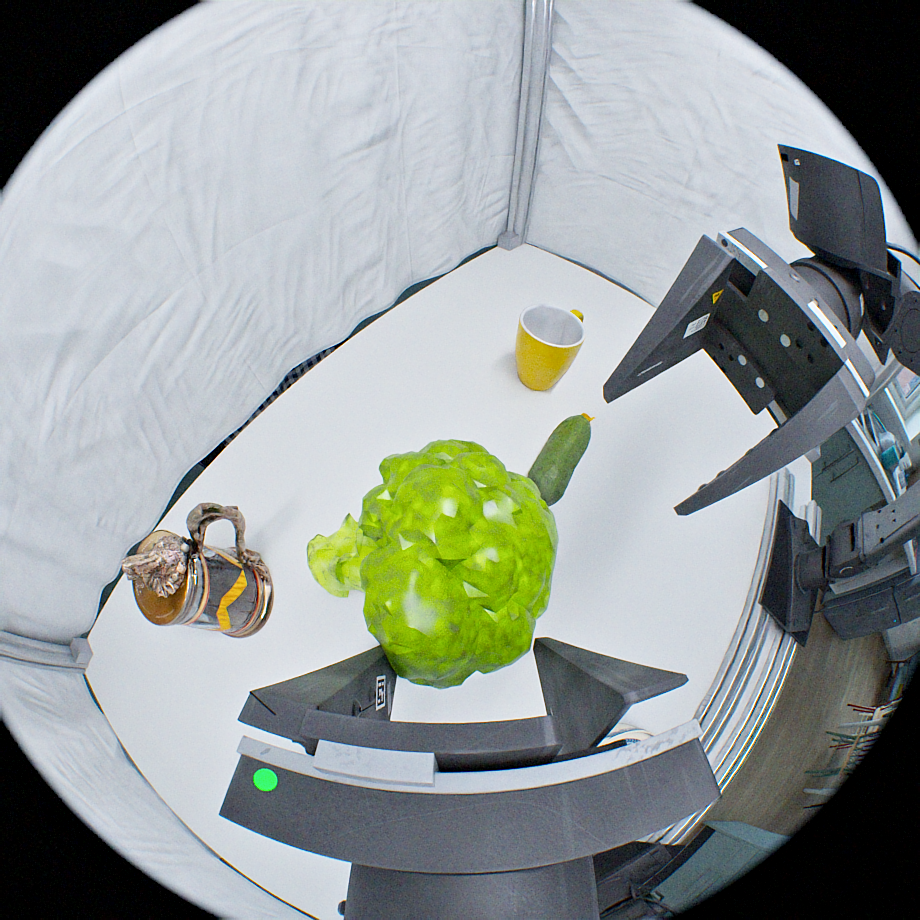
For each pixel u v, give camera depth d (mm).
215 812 142
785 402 89
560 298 559
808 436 64
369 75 179
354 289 461
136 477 297
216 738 217
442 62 202
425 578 113
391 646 104
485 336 500
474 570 119
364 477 388
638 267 541
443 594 113
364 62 156
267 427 424
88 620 242
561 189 504
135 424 274
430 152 351
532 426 421
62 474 177
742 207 265
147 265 180
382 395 445
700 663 261
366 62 157
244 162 191
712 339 123
